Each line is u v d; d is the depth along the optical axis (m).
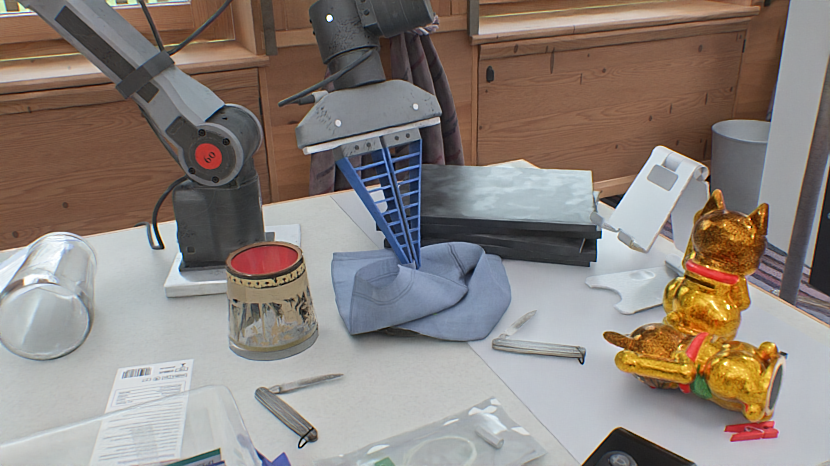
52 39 2.039
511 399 0.567
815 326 0.654
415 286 0.629
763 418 0.530
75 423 0.552
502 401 0.565
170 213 2.079
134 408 0.563
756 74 2.830
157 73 0.686
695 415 0.544
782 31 2.802
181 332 0.667
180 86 0.702
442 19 2.193
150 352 0.638
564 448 0.515
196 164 0.703
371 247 0.824
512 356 0.619
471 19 2.195
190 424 0.548
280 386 0.582
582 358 0.601
